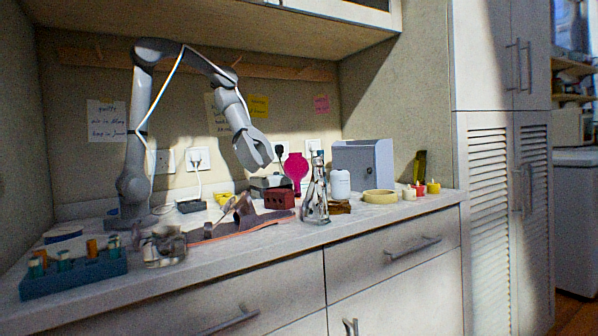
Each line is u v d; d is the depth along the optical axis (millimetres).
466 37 897
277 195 765
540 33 1201
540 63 1204
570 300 1627
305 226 610
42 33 779
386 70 1087
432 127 943
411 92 1001
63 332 380
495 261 1032
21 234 554
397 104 1056
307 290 587
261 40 993
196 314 470
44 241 585
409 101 1011
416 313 778
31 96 694
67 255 400
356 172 943
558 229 1670
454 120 880
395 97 1061
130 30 840
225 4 722
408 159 1035
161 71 935
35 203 650
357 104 1237
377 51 1117
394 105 1068
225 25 849
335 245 625
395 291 731
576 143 2026
